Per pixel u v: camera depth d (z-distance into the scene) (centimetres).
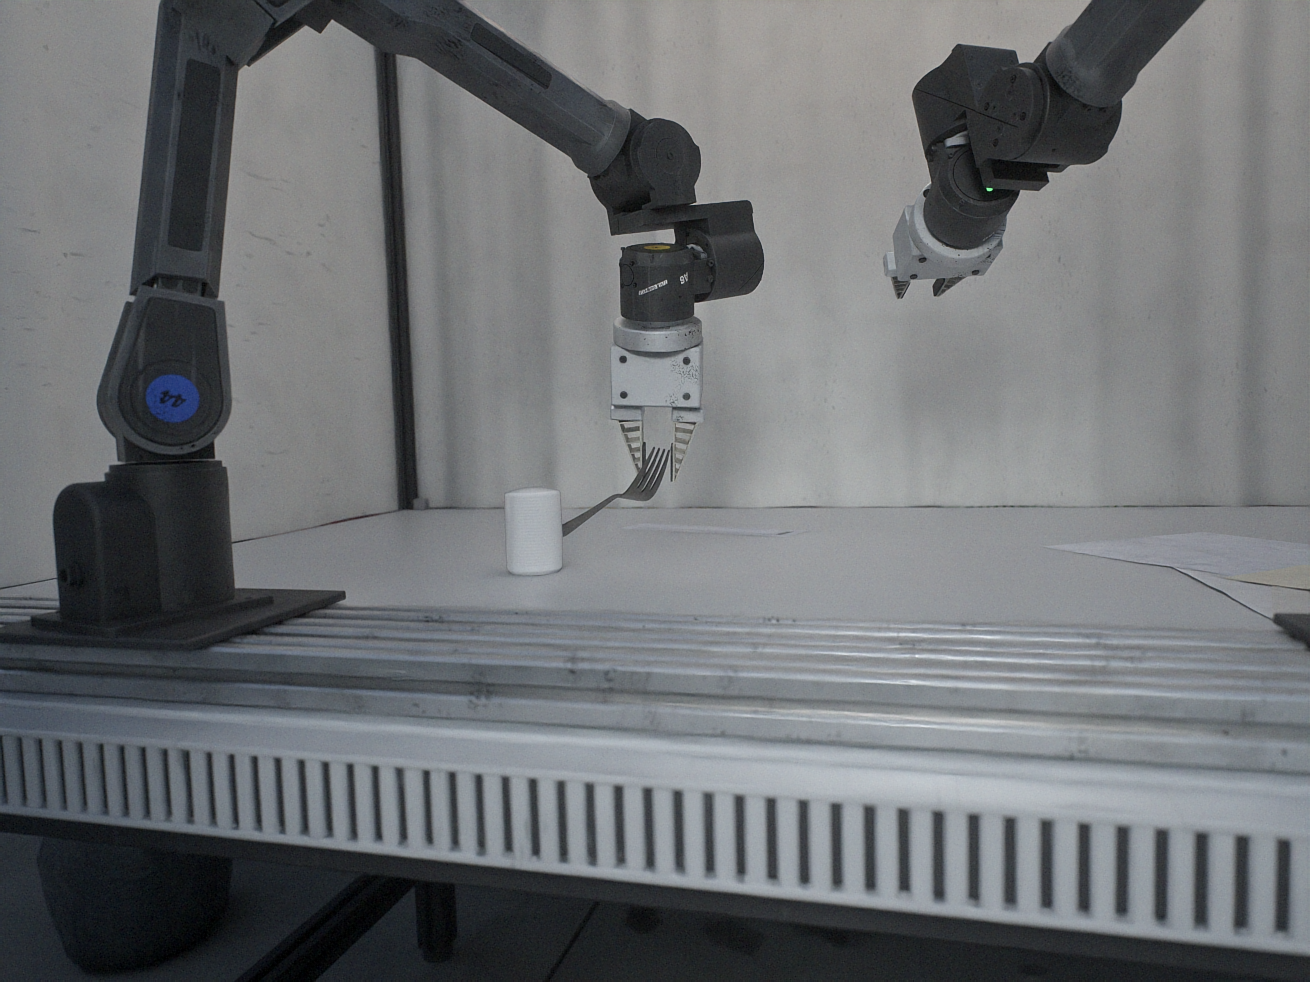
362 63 148.7
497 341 153.1
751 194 138.9
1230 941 32.5
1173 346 126.3
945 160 68.0
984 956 154.2
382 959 158.5
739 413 141.9
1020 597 69.7
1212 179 123.6
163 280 52.6
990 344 133.0
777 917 41.0
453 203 152.4
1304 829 31.6
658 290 71.4
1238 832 32.1
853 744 39.8
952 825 34.8
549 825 39.2
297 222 131.3
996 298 132.5
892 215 134.2
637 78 142.9
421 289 155.5
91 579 49.9
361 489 148.1
